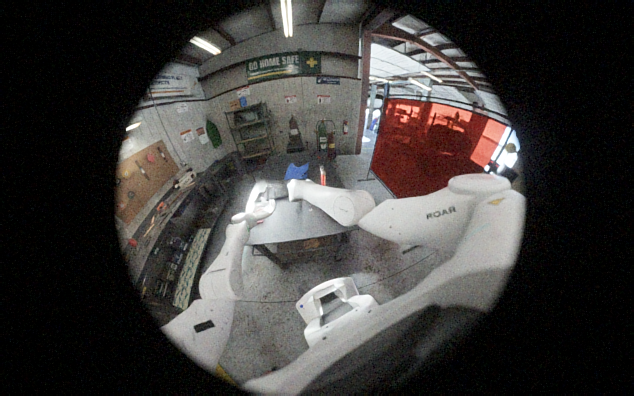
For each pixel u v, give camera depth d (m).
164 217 0.676
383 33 1.047
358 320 0.104
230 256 0.258
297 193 0.465
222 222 1.734
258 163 3.065
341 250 1.058
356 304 0.226
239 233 0.387
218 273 0.188
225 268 0.207
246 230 0.438
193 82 0.984
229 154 2.708
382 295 0.945
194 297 0.753
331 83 2.079
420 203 0.148
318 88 2.144
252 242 0.601
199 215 1.571
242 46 1.049
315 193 0.376
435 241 0.121
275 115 2.444
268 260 1.304
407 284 0.975
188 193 0.993
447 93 3.070
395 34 0.996
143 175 0.541
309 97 2.280
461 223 0.086
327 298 0.568
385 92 4.962
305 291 1.047
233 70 1.424
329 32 1.158
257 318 0.781
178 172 1.200
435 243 0.122
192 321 0.056
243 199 2.188
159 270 0.589
